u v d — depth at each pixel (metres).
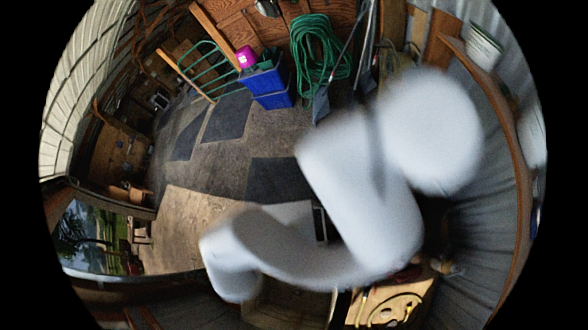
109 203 1.286
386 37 0.732
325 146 0.099
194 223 1.990
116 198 1.675
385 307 0.372
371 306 0.404
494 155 0.165
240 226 0.151
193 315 0.488
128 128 2.875
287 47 1.634
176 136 3.275
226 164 2.155
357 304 0.435
